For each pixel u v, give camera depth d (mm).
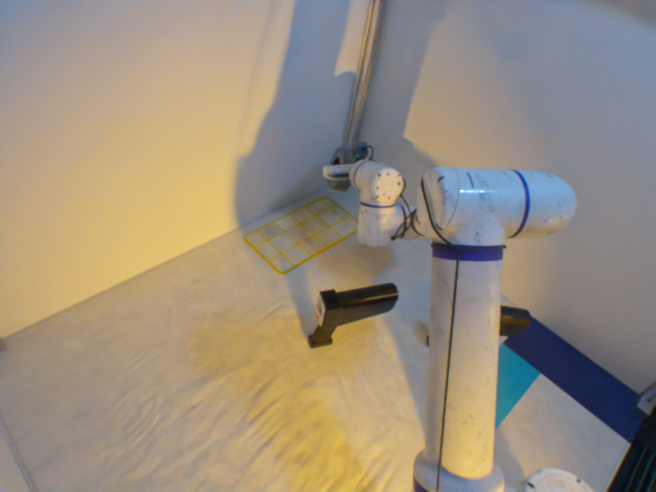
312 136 1619
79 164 1070
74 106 984
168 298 1368
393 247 1664
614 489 1856
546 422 1250
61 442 1046
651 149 1074
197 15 1057
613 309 1304
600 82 1093
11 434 1044
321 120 1602
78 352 1207
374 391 1244
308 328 1361
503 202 728
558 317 1446
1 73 857
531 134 1265
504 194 729
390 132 1632
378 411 1205
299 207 1750
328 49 1420
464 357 748
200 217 1461
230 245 1558
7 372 1143
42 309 1241
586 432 1246
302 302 1427
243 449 1090
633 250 1198
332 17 1353
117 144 1107
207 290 1409
